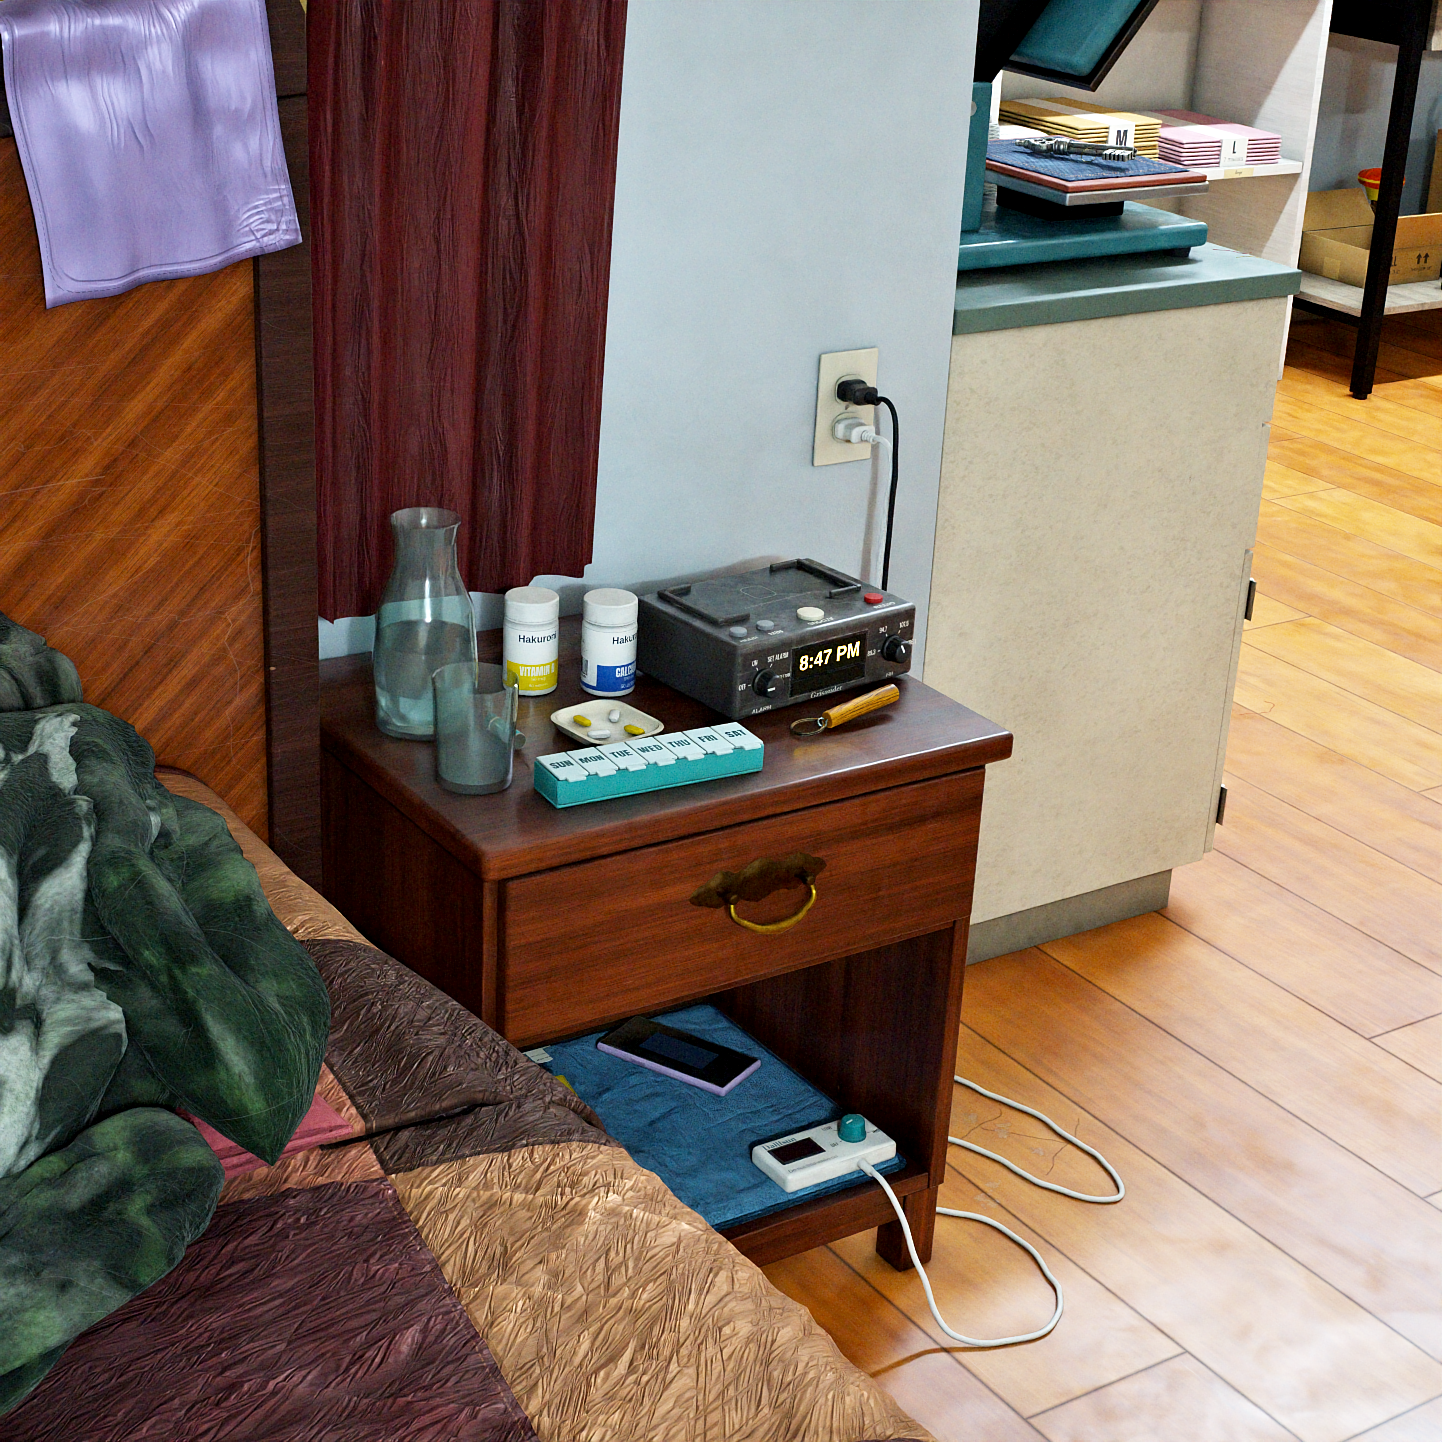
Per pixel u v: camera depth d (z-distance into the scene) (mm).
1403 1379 2259
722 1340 1302
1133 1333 2305
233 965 1344
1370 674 3883
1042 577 2772
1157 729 2968
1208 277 2757
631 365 2337
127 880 1336
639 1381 1268
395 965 1695
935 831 2158
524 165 2112
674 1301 1329
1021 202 2825
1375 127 5962
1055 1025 2826
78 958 1319
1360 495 4747
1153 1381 2240
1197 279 2745
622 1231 1390
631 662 2186
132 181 1780
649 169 2272
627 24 2206
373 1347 1283
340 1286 1326
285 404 1915
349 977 1645
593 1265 1358
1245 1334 2311
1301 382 5499
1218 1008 2880
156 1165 1227
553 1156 1460
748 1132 2366
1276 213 5403
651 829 1973
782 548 2516
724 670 2134
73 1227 1192
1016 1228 2453
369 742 2074
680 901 2025
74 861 1349
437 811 1959
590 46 2104
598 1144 1492
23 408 1812
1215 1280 2387
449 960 2008
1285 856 3263
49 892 1338
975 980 2914
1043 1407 2199
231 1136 1298
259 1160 1367
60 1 1720
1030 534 2739
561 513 2268
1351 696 3794
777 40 2298
